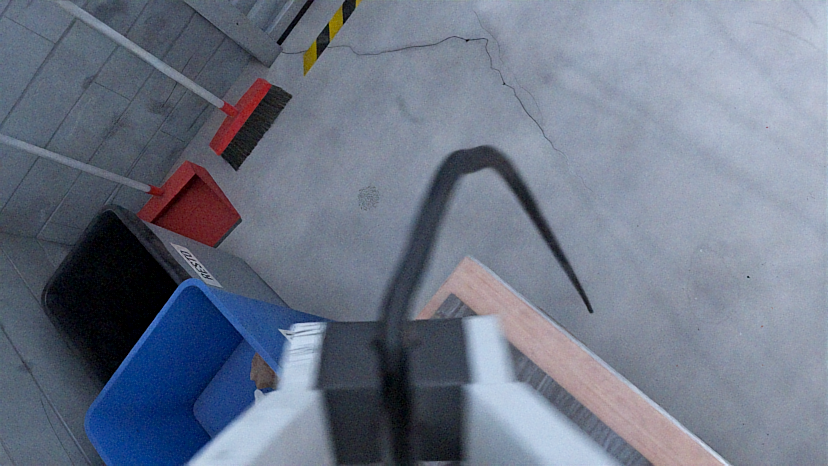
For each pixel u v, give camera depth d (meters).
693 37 1.296
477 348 0.087
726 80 1.254
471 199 1.413
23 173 1.422
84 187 1.582
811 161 1.167
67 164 1.370
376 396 0.083
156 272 1.426
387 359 0.089
